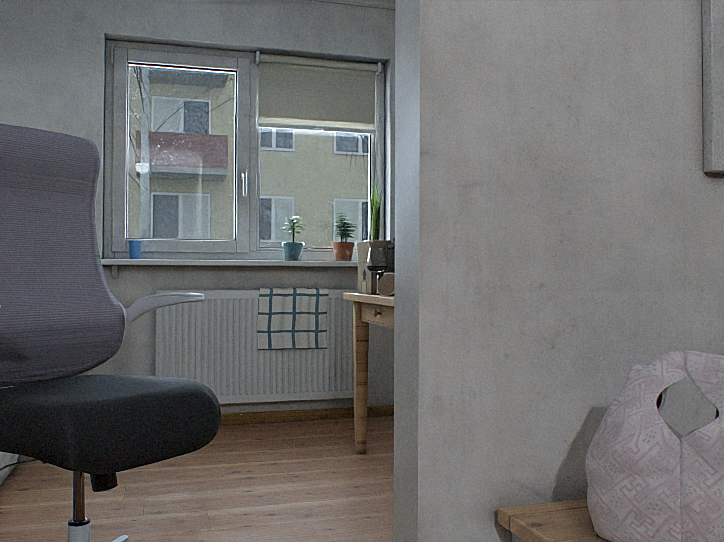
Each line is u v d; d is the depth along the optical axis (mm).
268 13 3847
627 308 1213
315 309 3803
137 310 1807
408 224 1152
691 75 1253
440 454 1113
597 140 1196
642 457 931
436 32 1113
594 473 978
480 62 1134
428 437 1107
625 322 1212
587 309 1190
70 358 1705
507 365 1147
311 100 4000
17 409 1300
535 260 1162
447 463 1116
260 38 3834
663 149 1235
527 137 1158
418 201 1107
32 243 1712
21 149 1682
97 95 3595
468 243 1127
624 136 1212
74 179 1813
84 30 3577
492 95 1140
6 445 1284
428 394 1107
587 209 1190
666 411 1236
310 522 2283
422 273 1105
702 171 1259
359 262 3165
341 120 4050
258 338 3725
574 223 1183
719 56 1240
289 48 3880
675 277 1242
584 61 1190
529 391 1158
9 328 1545
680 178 1245
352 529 2222
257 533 2182
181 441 1430
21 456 2955
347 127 4060
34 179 1723
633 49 1218
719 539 883
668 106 1239
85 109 3578
